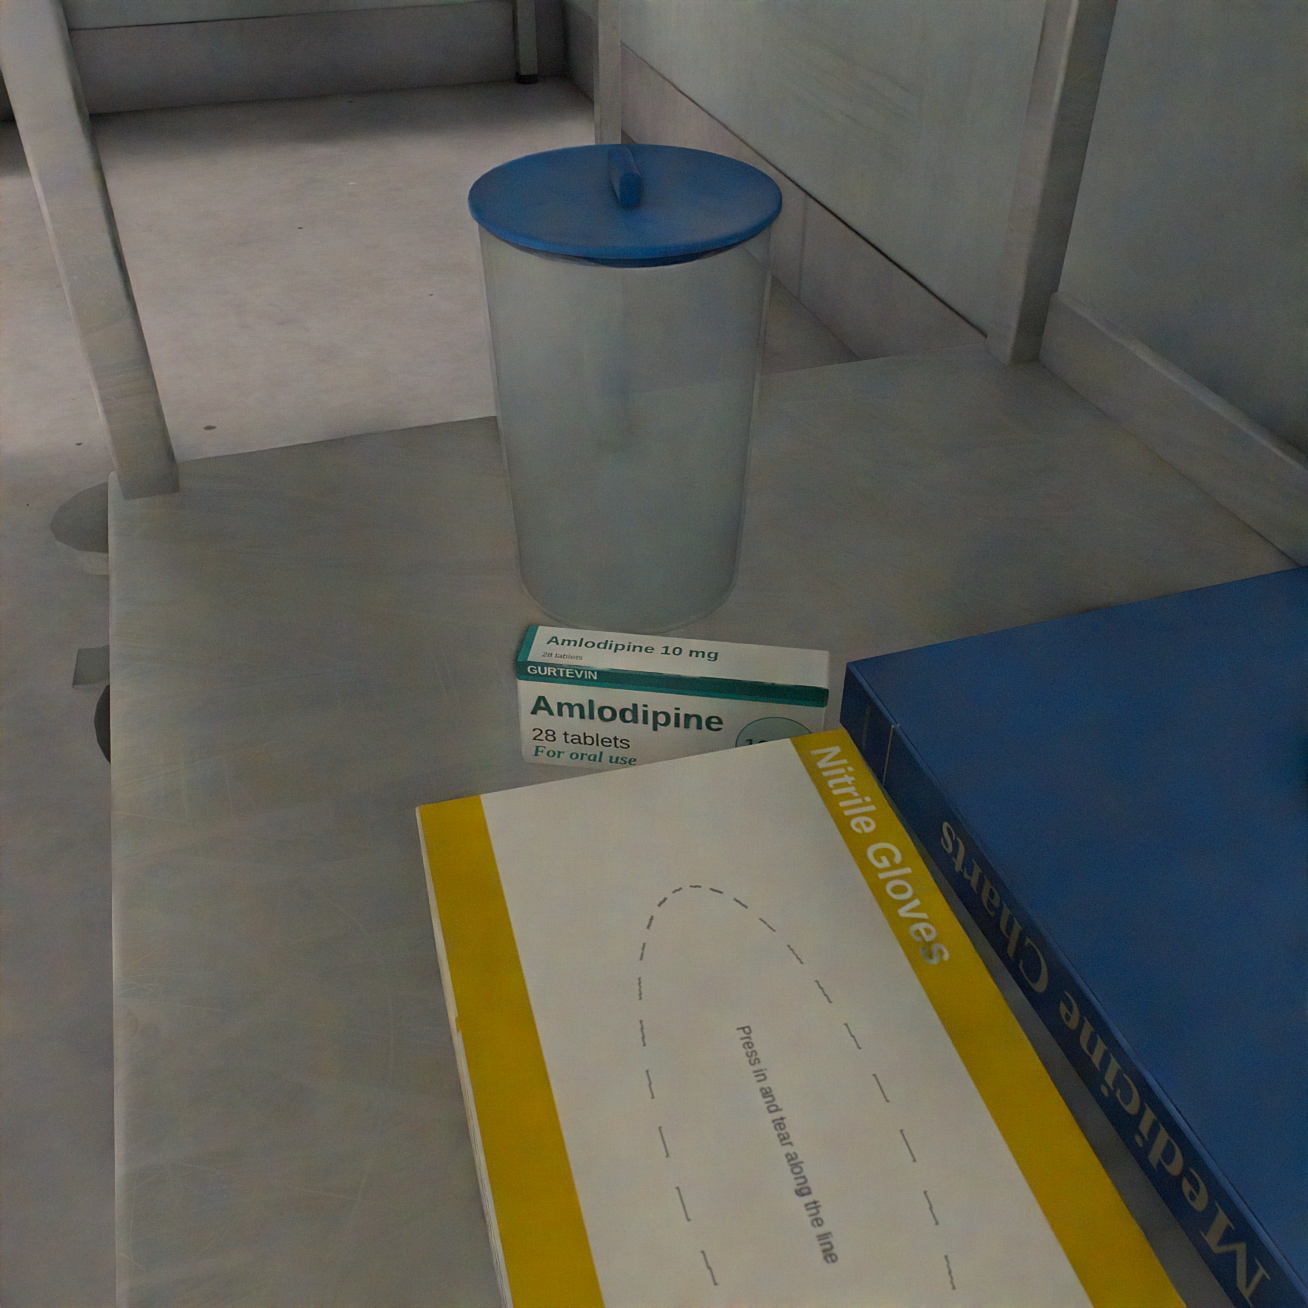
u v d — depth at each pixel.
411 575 0.553
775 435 0.651
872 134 1.039
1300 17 0.621
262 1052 0.368
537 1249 0.257
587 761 0.457
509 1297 0.250
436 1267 0.320
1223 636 0.476
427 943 0.399
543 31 1.799
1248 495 0.583
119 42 1.646
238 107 1.711
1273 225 0.661
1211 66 0.681
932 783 0.416
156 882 0.417
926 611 0.535
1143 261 0.761
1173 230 0.732
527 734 0.452
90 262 0.534
